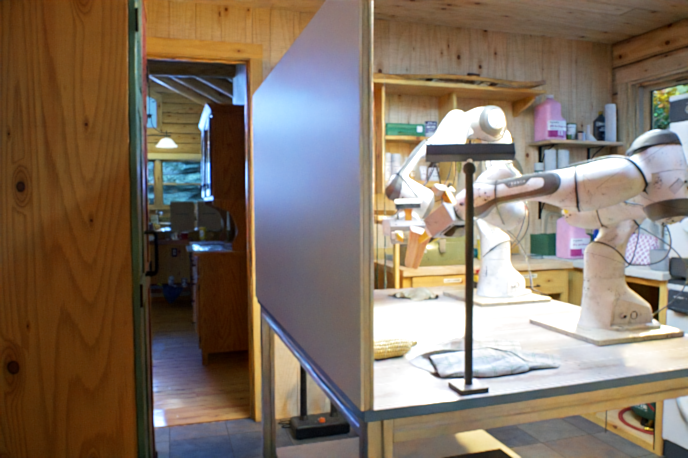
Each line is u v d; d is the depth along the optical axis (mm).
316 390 3269
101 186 1404
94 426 1420
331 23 1128
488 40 3512
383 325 1698
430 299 2138
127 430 1444
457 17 3259
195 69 5306
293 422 2974
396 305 2028
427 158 1087
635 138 3681
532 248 3606
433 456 2189
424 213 1985
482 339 1502
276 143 1731
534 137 3585
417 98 3385
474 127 2057
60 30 1361
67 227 1384
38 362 1376
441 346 1424
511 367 1192
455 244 2980
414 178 3282
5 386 1355
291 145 1519
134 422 1448
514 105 3554
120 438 1439
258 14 3089
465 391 1067
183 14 2972
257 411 3155
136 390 1450
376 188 3220
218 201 4297
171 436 2955
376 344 1314
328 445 2300
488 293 2096
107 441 1430
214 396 3587
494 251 2093
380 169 3152
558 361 1278
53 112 1365
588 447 2770
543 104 3487
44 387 1382
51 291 1379
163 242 6475
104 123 1400
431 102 3412
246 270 4370
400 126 3160
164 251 7154
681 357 1301
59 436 1396
